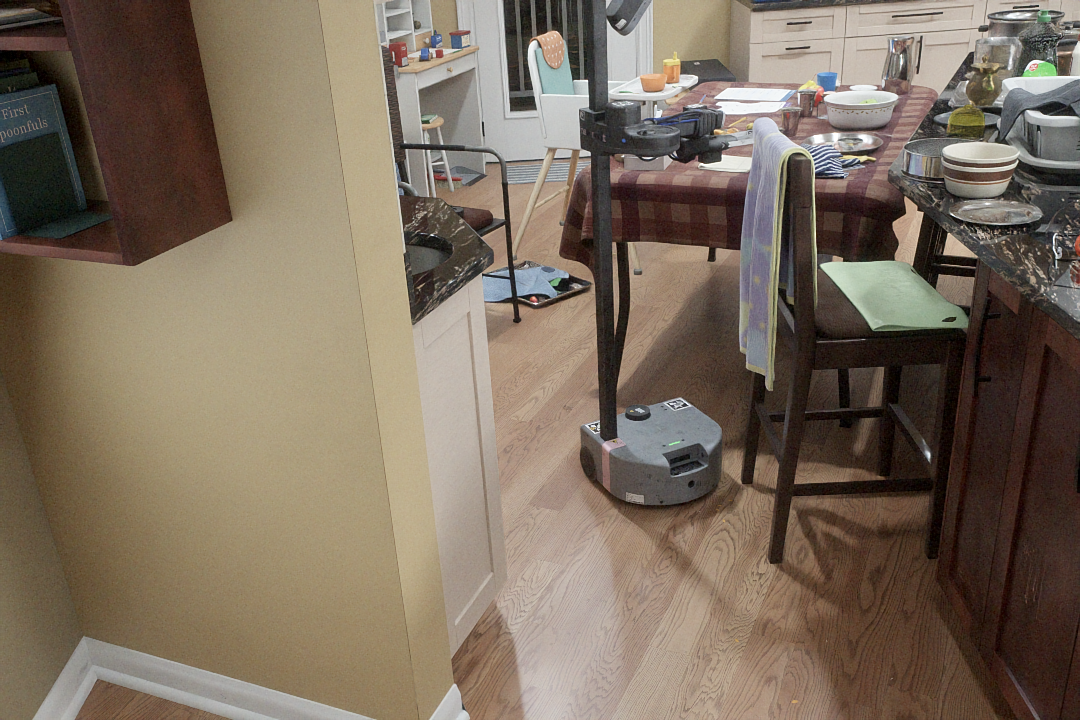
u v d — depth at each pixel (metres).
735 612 2.378
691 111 2.454
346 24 1.481
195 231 1.561
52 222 1.616
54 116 1.608
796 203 2.138
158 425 1.915
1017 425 1.821
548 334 3.908
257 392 1.776
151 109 1.451
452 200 5.675
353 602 1.905
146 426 1.930
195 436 1.887
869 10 5.402
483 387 2.109
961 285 4.102
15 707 2.026
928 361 2.305
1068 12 5.406
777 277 2.246
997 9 5.400
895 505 2.735
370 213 1.598
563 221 5.123
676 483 2.728
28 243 1.526
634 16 2.447
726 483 2.880
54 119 1.608
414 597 1.891
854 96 3.519
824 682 2.161
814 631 2.305
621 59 6.102
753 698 2.130
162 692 2.235
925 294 2.398
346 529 1.831
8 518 2.031
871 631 2.295
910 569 2.486
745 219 2.417
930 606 2.360
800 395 2.333
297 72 1.474
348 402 1.702
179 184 1.518
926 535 2.517
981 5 5.391
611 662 2.251
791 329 2.385
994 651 1.978
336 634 1.963
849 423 3.118
